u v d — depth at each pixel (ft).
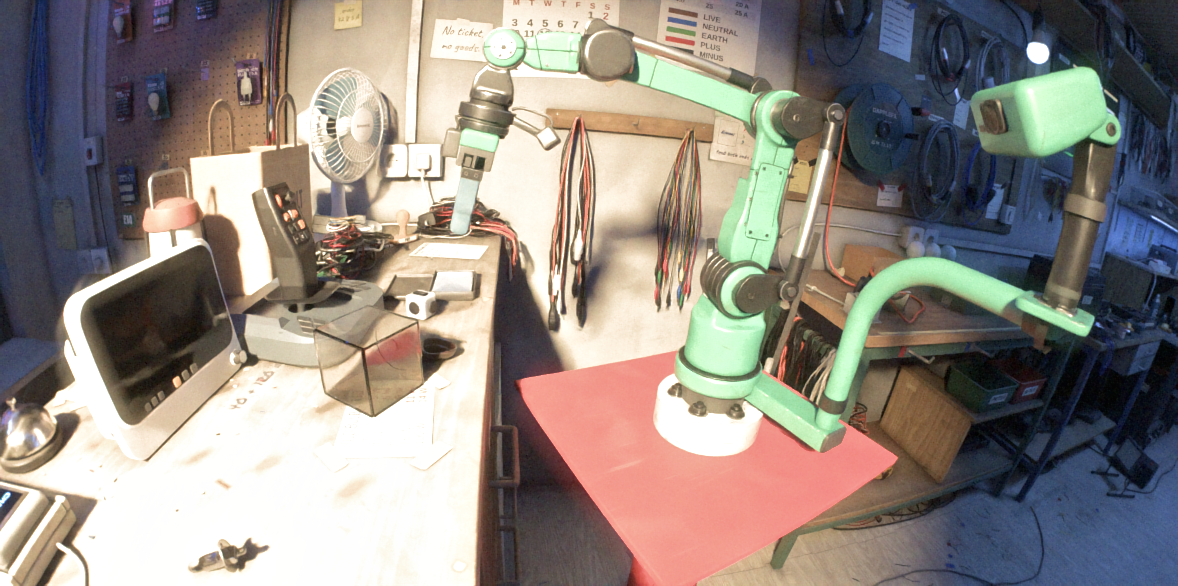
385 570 0.864
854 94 3.968
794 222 4.584
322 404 1.404
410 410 1.441
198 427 1.160
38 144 2.823
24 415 0.754
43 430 0.799
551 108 3.857
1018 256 5.361
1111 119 0.560
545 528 4.689
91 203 3.235
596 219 4.278
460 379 1.659
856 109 3.717
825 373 3.670
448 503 1.090
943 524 4.563
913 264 1.157
